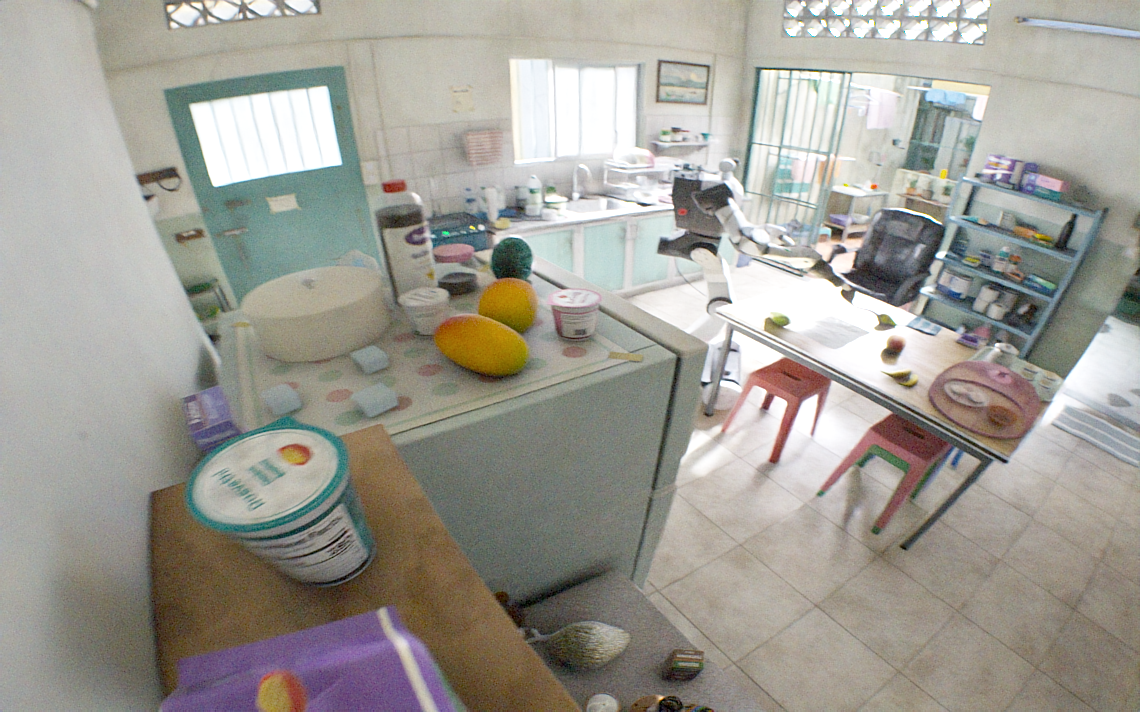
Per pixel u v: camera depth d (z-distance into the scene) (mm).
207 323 2579
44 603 158
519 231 2961
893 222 2843
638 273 3711
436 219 2929
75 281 338
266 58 2092
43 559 175
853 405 2575
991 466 2074
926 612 1437
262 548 224
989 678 1156
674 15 3045
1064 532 1649
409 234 687
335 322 617
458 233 2811
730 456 2258
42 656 135
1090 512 1720
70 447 252
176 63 1867
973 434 1327
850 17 2686
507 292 675
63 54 345
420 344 675
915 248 2783
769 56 3385
